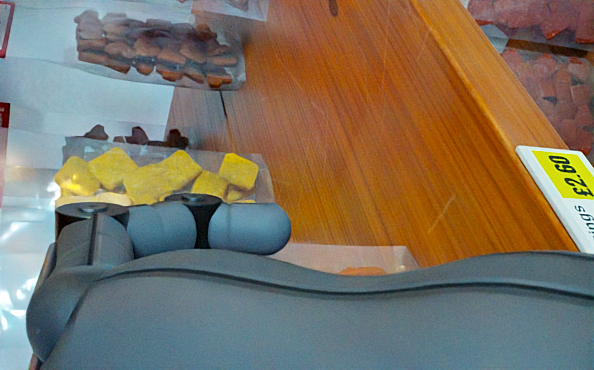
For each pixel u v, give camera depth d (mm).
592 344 60
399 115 323
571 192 231
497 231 251
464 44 298
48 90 890
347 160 373
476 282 68
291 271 81
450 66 286
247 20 572
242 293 78
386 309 70
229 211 147
